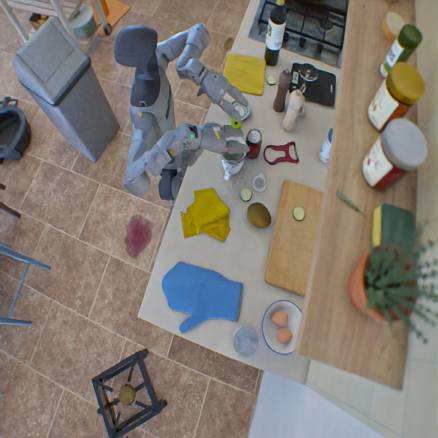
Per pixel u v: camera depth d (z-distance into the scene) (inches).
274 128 43.48
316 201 38.92
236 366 65.45
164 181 48.86
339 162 19.83
